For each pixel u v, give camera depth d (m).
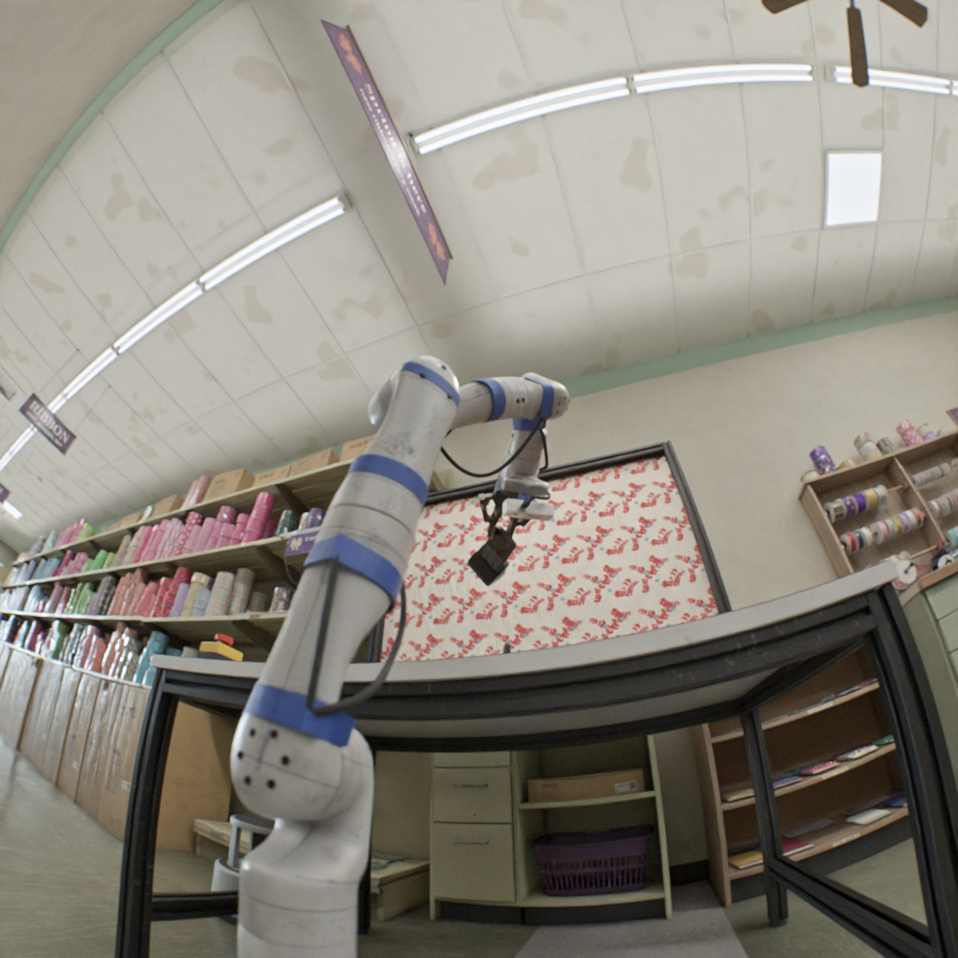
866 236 2.118
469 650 1.399
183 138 1.699
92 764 1.172
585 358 3.074
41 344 2.563
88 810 0.997
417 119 1.841
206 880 0.860
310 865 0.198
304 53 1.482
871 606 0.374
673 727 0.984
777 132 1.734
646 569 1.392
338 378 3.161
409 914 0.971
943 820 0.175
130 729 1.268
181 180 1.895
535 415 0.722
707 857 1.085
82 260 2.115
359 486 0.385
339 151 1.938
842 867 0.637
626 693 0.430
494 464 2.906
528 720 0.851
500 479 0.832
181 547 2.607
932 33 0.849
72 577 3.036
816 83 1.426
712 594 1.248
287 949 0.137
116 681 1.918
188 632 2.294
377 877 0.981
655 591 1.329
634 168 2.037
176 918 0.352
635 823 1.283
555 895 0.958
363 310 2.736
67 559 3.450
